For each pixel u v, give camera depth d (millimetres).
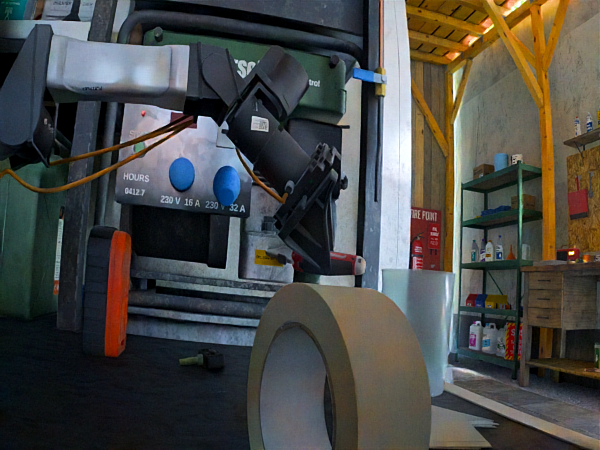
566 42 3787
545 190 3886
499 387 3462
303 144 939
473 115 5645
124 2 1254
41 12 1264
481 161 5408
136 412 382
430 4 4829
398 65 1534
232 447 335
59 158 878
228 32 1006
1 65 864
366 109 888
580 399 2879
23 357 485
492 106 5188
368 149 877
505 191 4850
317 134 947
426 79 6073
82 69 463
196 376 567
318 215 551
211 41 924
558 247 3870
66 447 271
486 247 4671
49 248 846
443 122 6068
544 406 2753
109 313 583
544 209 3888
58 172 872
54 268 883
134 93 491
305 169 542
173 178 862
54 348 578
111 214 1374
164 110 889
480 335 4732
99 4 788
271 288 983
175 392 474
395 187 1489
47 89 450
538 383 3597
